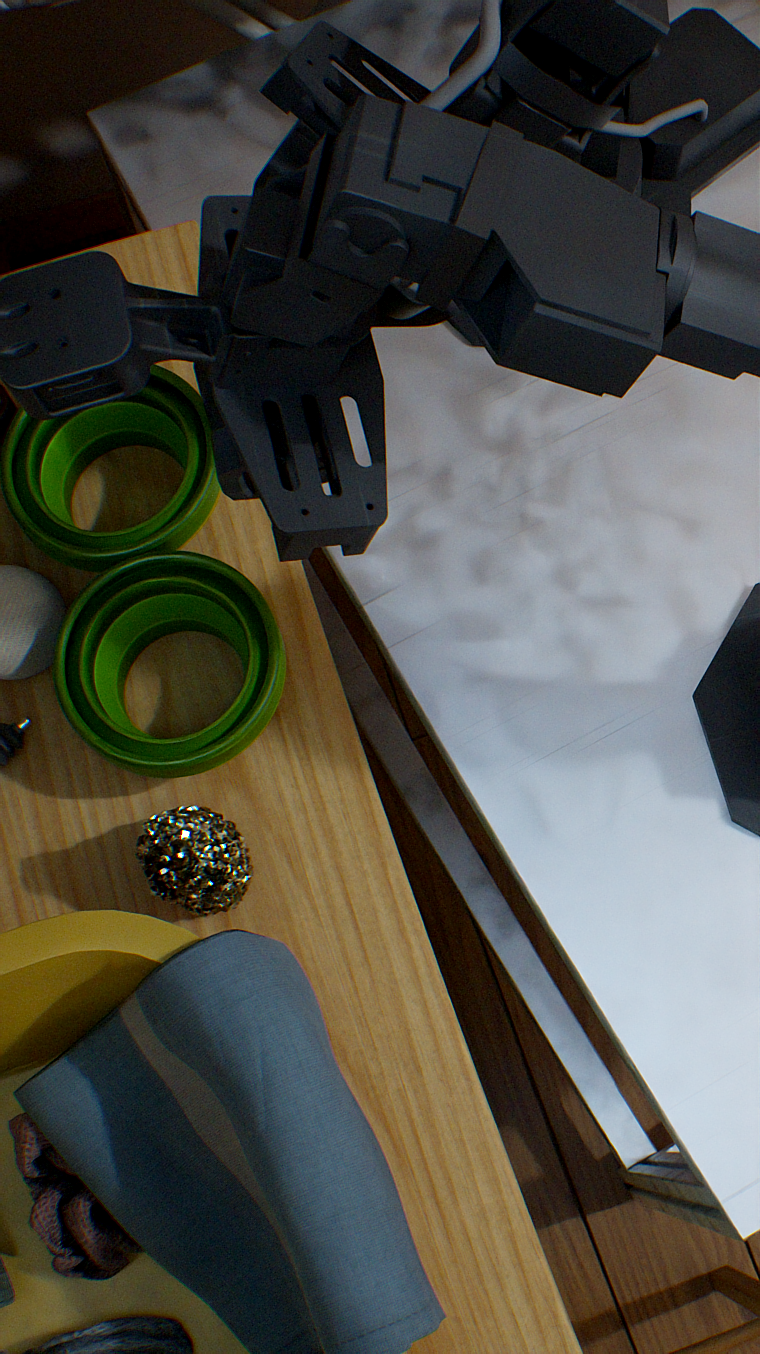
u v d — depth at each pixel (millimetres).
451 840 1631
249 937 727
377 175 493
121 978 743
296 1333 777
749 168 1147
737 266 555
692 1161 966
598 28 607
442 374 1069
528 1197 1685
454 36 1140
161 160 1079
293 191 548
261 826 875
